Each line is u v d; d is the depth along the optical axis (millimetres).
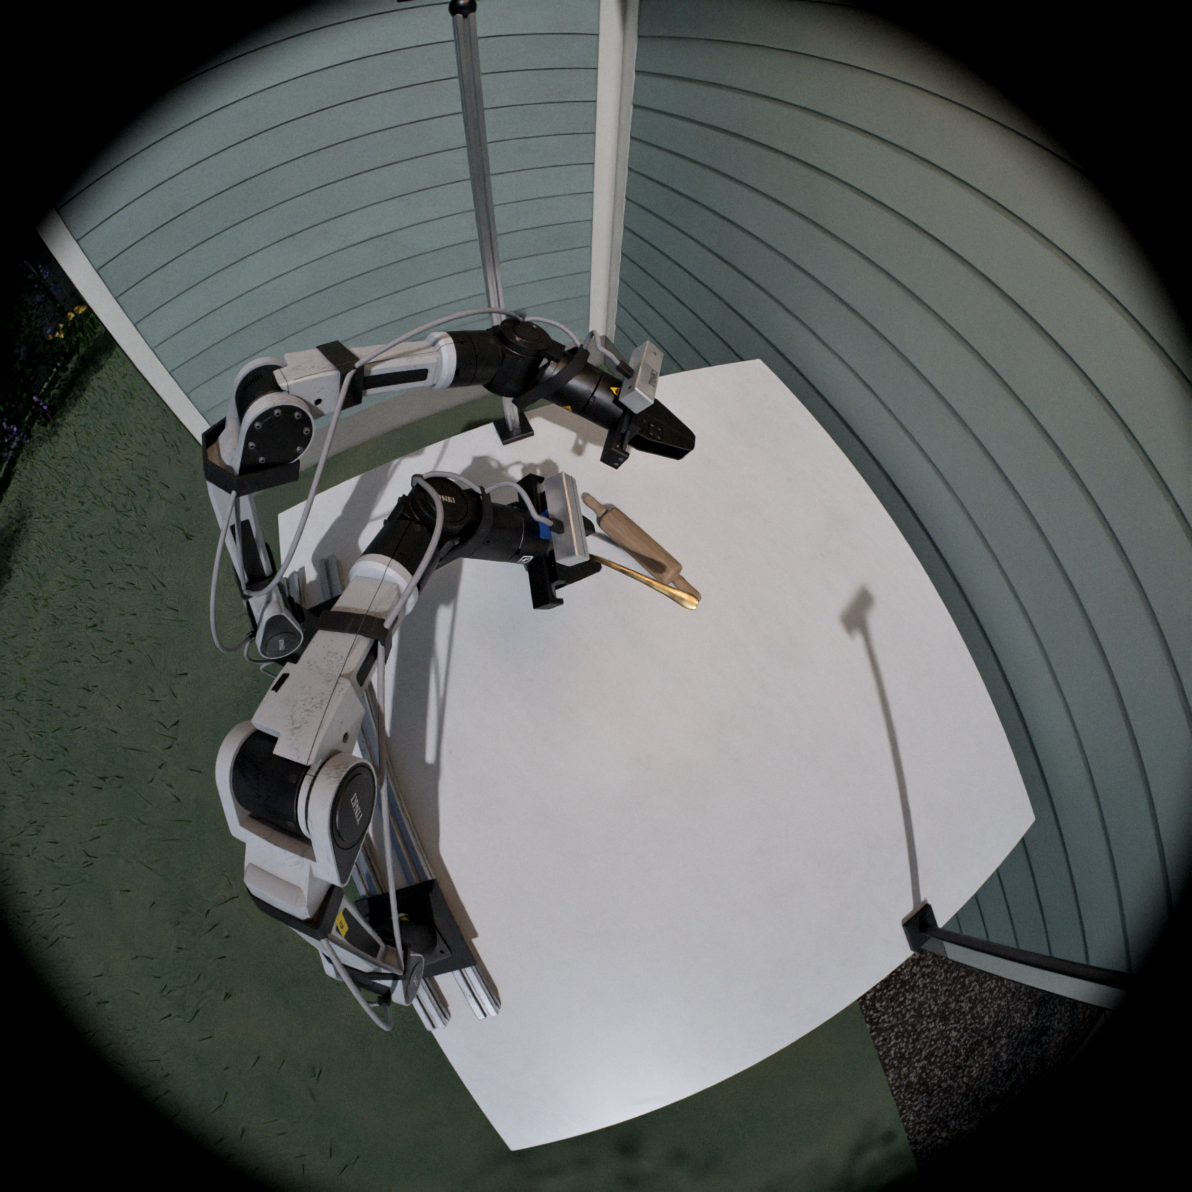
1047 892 511
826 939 474
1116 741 377
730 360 1107
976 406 511
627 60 639
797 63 358
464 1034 420
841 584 683
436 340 348
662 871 524
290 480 315
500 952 476
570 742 588
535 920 496
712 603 665
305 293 1025
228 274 817
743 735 593
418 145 758
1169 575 262
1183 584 242
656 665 629
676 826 547
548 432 783
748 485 750
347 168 732
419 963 346
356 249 984
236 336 1009
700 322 1139
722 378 860
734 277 908
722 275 942
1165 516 252
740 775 572
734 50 422
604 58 638
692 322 1173
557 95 734
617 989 457
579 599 663
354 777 225
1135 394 241
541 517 398
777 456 780
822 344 781
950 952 829
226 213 654
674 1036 425
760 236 748
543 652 633
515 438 765
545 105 759
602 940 486
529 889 512
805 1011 429
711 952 477
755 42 373
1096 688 415
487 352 374
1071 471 386
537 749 584
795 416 827
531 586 483
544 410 805
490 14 449
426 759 573
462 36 181
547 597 466
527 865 525
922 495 709
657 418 471
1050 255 260
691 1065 403
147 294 691
